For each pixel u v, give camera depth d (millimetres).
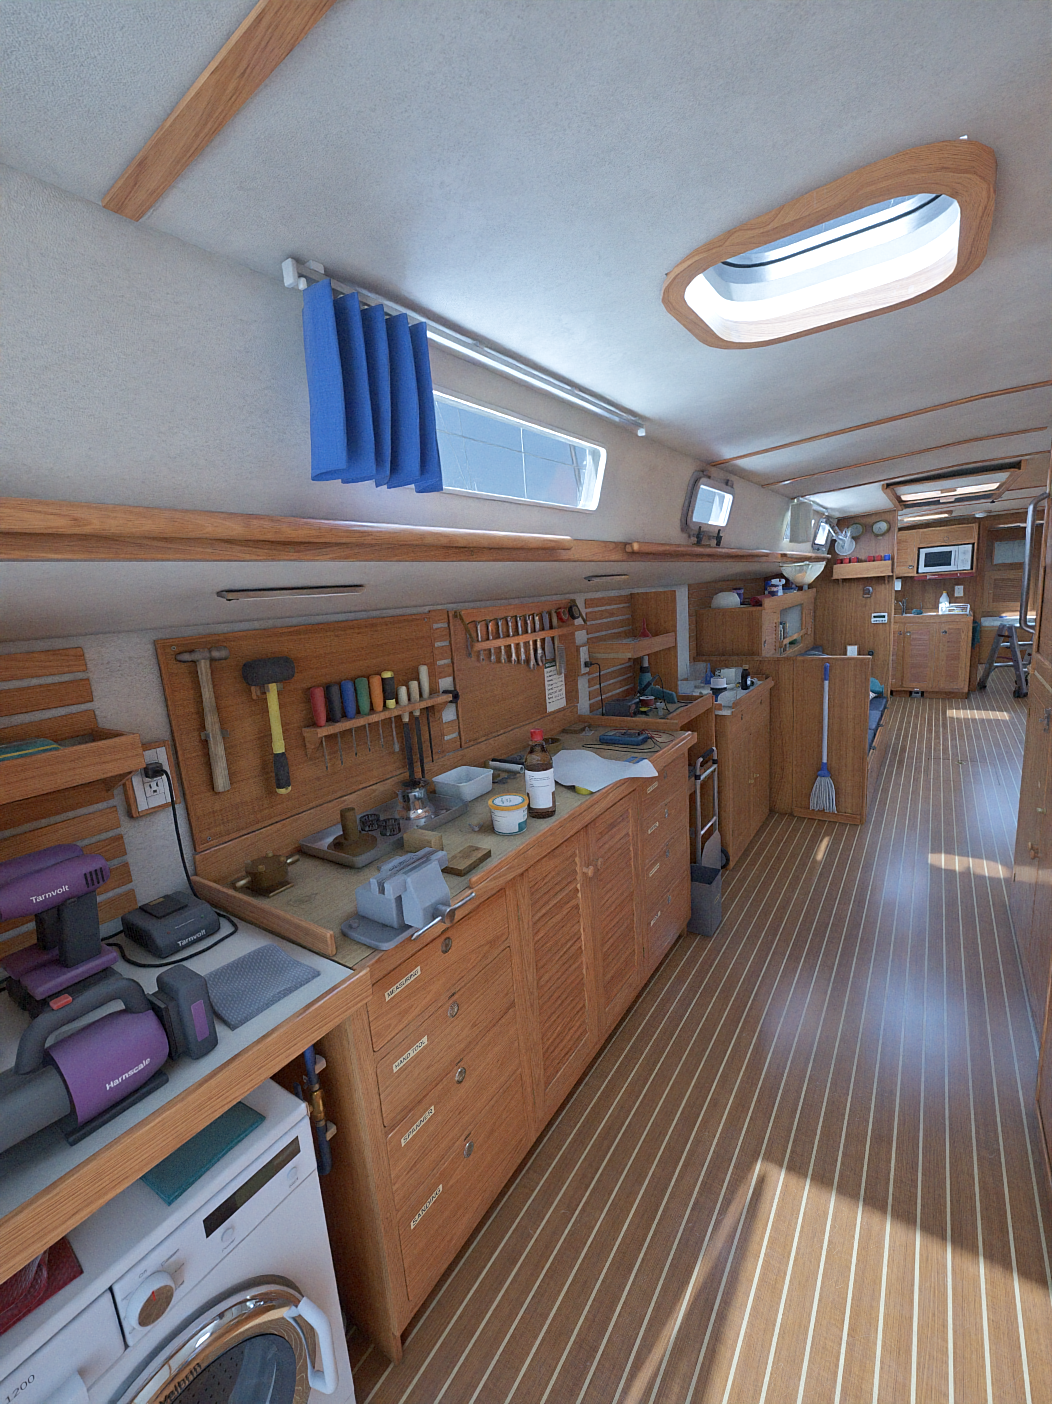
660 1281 1286
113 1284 725
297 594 1099
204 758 1271
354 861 1342
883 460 2496
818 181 699
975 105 613
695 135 605
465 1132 1294
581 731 2482
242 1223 855
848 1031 1942
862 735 3405
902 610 7003
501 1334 1215
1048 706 1994
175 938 1055
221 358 730
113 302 627
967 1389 1082
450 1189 1260
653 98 553
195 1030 788
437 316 892
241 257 702
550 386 1173
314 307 718
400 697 1684
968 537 6306
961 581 6718
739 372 1285
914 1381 1098
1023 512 6307
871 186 684
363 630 1608
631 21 477
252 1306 839
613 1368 1149
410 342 811
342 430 737
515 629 2191
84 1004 703
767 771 3674
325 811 1532
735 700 2959
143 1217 778
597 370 1175
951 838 3241
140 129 517
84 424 639
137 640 1166
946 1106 1648
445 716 1918
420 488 914
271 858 1301
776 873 3005
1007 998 2034
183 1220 787
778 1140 1586
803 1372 1122
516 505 1306
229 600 1006
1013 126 650
